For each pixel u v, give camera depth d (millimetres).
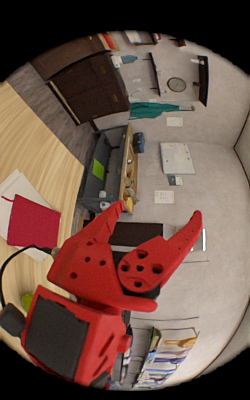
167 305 1263
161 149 2021
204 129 1539
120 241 1618
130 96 1187
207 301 1104
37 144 202
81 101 948
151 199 1796
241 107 643
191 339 717
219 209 1474
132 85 978
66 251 65
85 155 1743
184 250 63
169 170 1852
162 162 1869
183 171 1786
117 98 962
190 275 1331
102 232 88
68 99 878
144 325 1210
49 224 258
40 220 229
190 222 82
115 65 500
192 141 1932
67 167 335
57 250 71
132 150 1788
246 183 1407
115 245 1609
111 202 1947
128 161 1438
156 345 834
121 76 781
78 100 922
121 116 1598
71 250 62
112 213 104
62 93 750
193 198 1635
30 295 139
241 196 1395
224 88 511
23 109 111
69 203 356
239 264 1118
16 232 160
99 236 83
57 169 292
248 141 1059
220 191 1539
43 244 232
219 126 1322
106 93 883
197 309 1104
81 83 678
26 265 178
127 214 1820
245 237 1205
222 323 800
